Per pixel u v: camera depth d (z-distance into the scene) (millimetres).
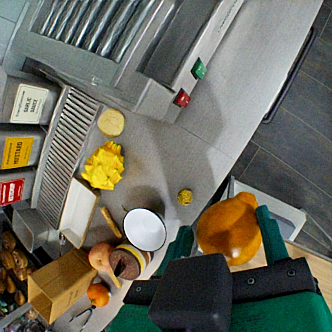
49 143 504
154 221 406
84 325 582
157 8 144
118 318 88
